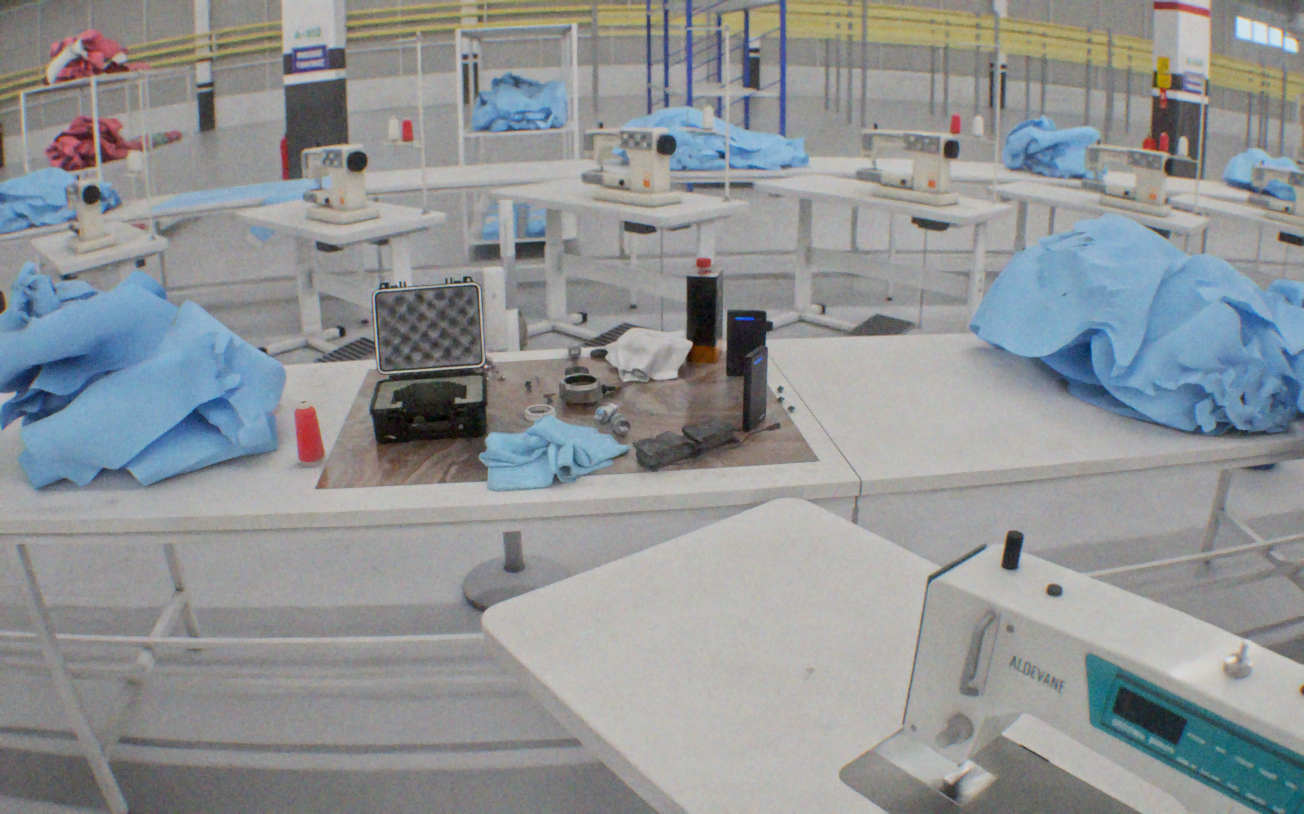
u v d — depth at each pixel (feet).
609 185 13.566
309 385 6.344
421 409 5.325
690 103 29.528
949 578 2.507
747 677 3.375
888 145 13.791
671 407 5.877
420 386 5.744
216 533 4.615
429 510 4.660
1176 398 5.380
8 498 4.612
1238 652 1.986
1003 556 2.526
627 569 4.106
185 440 4.948
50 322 4.433
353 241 11.872
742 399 5.995
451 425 5.343
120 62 22.903
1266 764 1.718
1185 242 14.070
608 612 3.791
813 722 3.119
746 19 33.783
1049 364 6.073
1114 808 2.566
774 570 4.080
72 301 5.043
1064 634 2.191
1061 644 2.203
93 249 12.047
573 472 4.952
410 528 4.738
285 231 12.798
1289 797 1.664
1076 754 2.838
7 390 4.697
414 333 5.812
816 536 4.353
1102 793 2.641
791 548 4.255
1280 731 1.691
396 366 5.805
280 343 15.239
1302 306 7.311
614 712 3.195
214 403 5.106
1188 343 5.131
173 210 15.408
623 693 3.297
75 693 4.965
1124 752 2.080
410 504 4.678
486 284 7.457
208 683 6.015
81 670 5.905
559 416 5.755
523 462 5.073
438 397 5.790
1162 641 2.078
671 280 14.009
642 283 14.467
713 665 3.449
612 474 5.002
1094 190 14.706
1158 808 2.529
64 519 4.418
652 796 2.892
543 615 3.768
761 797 2.781
